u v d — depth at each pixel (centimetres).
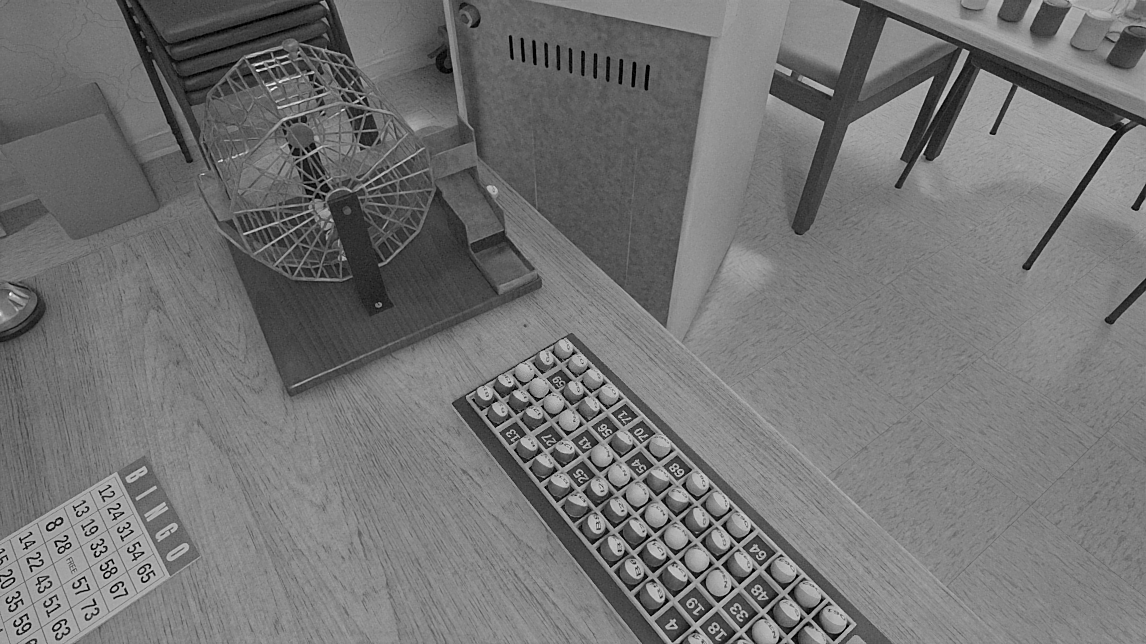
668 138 119.4
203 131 74.8
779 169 225.0
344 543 64.5
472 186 89.1
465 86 132.6
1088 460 150.5
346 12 247.0
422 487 68.2
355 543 64.5
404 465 70.0
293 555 63.8
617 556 60.2
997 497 145.3
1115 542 137.9
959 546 138.3
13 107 195.4
